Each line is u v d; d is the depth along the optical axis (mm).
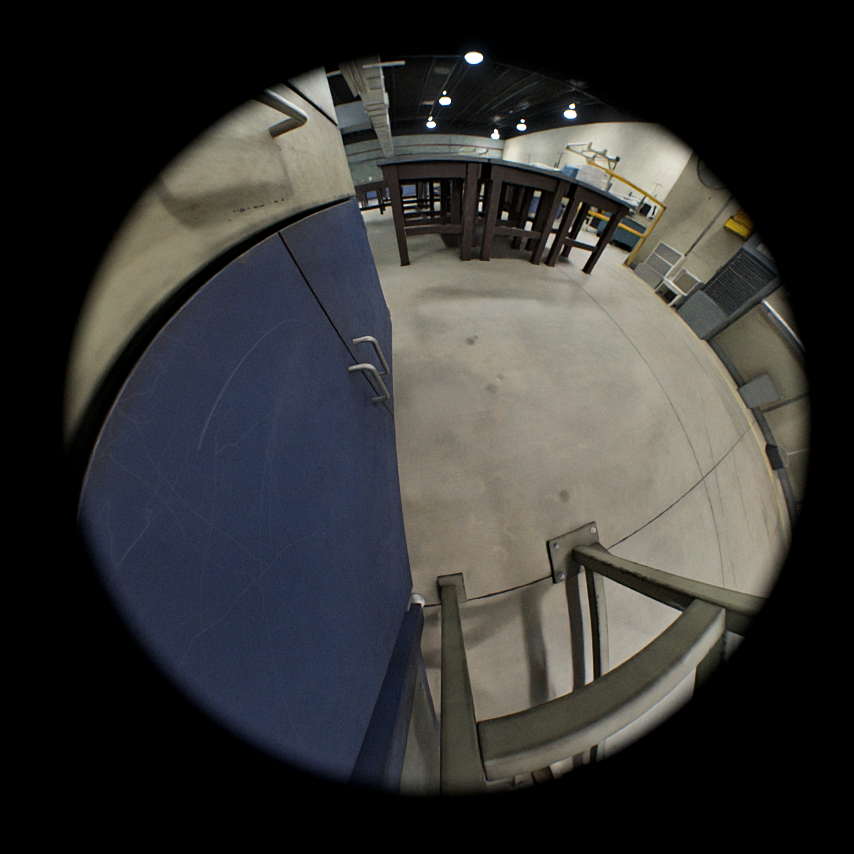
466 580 417
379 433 334
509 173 577
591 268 1174
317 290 147
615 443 557
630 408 617
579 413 614
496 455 564
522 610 366
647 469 502
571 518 467
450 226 930
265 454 83
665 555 353
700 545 323
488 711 210
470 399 647
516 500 505
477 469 548
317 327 151
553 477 525
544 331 806
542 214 1013
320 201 122
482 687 258
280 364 102
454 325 817
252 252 62
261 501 73
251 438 74
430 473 548
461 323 823
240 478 63
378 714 81
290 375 113
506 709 207
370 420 293
